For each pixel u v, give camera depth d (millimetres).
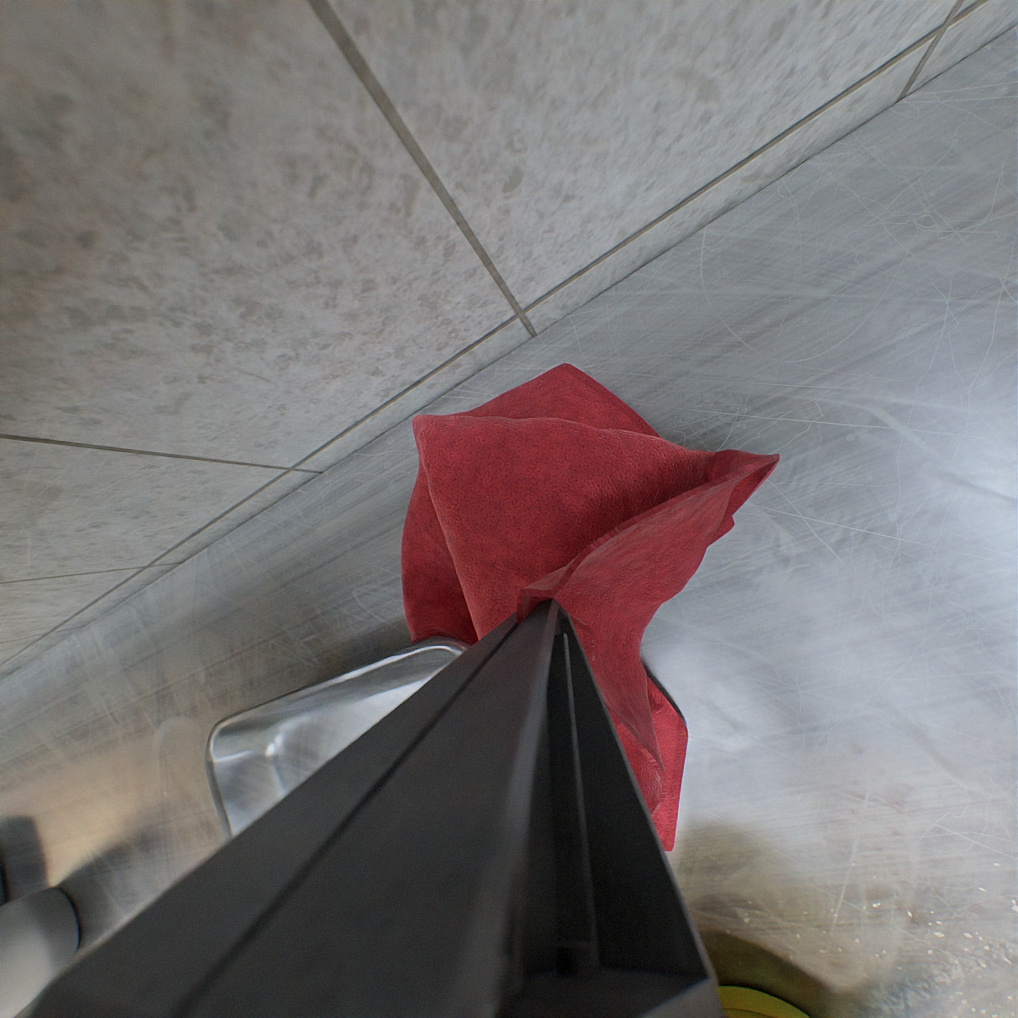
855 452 130
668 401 150
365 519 203
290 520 223
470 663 80
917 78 124
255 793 217
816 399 134
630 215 131
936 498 124
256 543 233
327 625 215
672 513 106
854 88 118
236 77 65
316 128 75
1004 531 118
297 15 61
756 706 143
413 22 67
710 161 122
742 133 117
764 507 140
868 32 103
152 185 74
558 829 69
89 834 310
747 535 142
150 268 87
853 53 107
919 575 126
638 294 154
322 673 218
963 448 121
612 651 139
